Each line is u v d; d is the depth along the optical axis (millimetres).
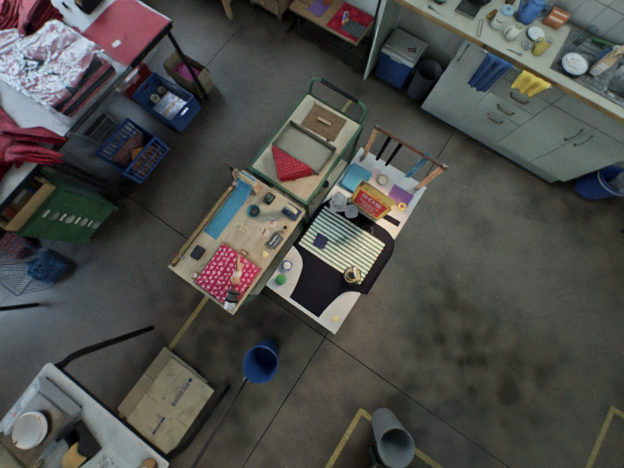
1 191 1546
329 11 2520
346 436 2091
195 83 2455
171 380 2130
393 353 2209
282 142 1729
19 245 2323
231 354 2210
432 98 2410
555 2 1736
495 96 2043
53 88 1510
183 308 2282
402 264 2352
